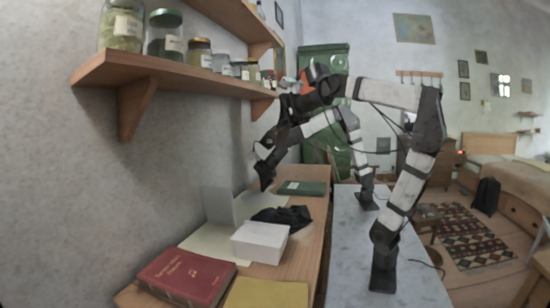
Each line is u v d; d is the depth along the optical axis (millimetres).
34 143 179
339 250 540
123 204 365
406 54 2490
